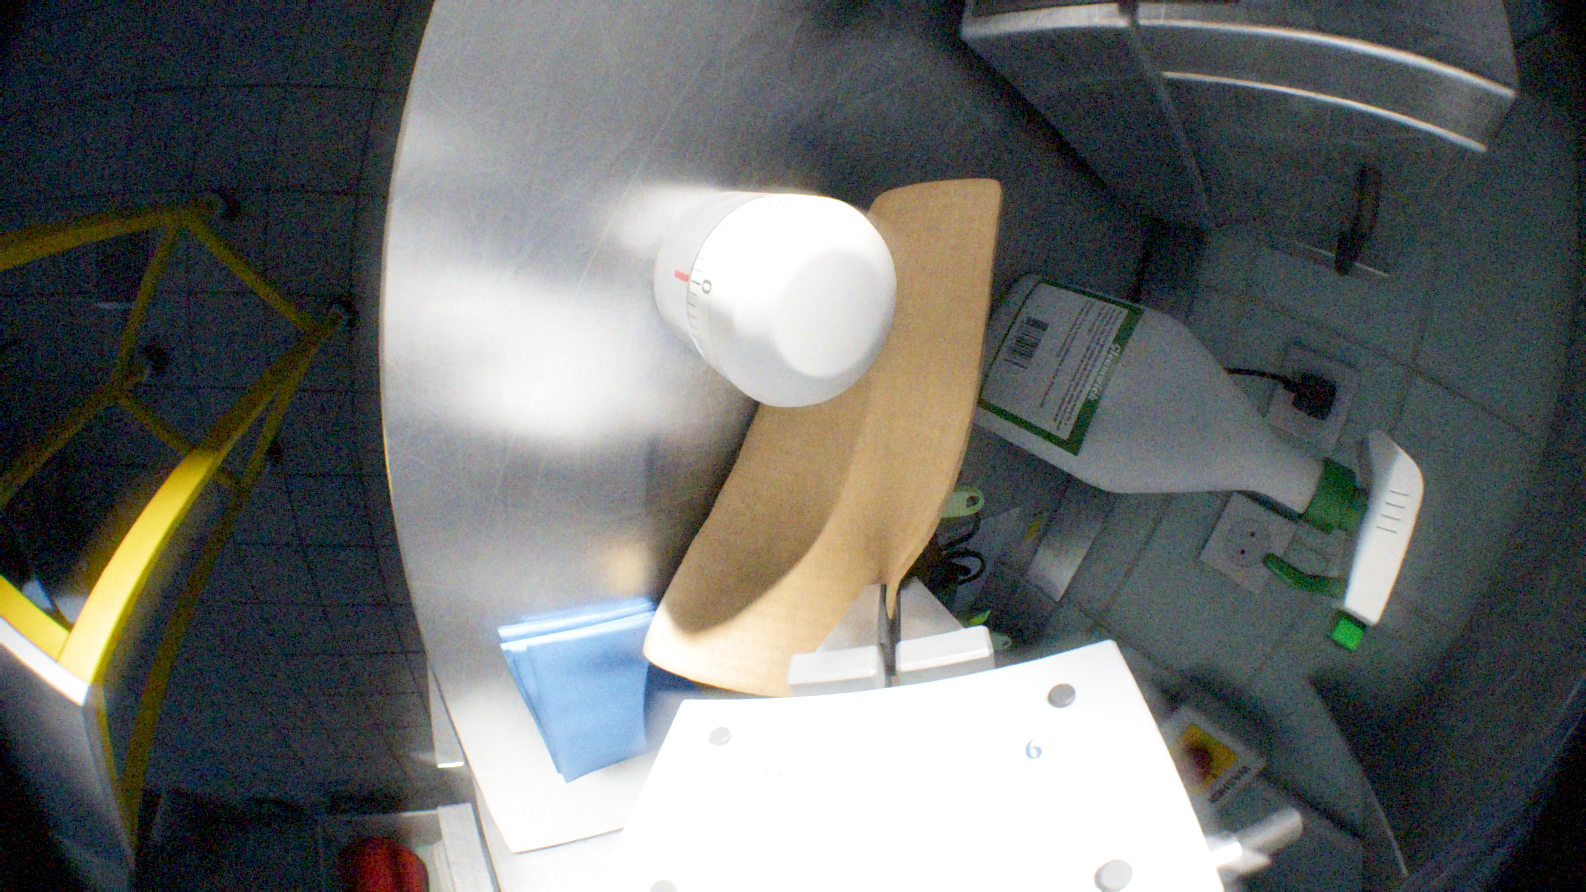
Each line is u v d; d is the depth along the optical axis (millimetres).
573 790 240
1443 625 130
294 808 781
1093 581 478
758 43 142
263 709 702
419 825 1030
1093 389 216
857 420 167
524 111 114
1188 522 394
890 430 160
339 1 441
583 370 156
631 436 176
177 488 174
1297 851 169
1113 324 219
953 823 64
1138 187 256
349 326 666
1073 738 71
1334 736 197
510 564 165
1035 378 242
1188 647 369
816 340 127
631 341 163
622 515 187
